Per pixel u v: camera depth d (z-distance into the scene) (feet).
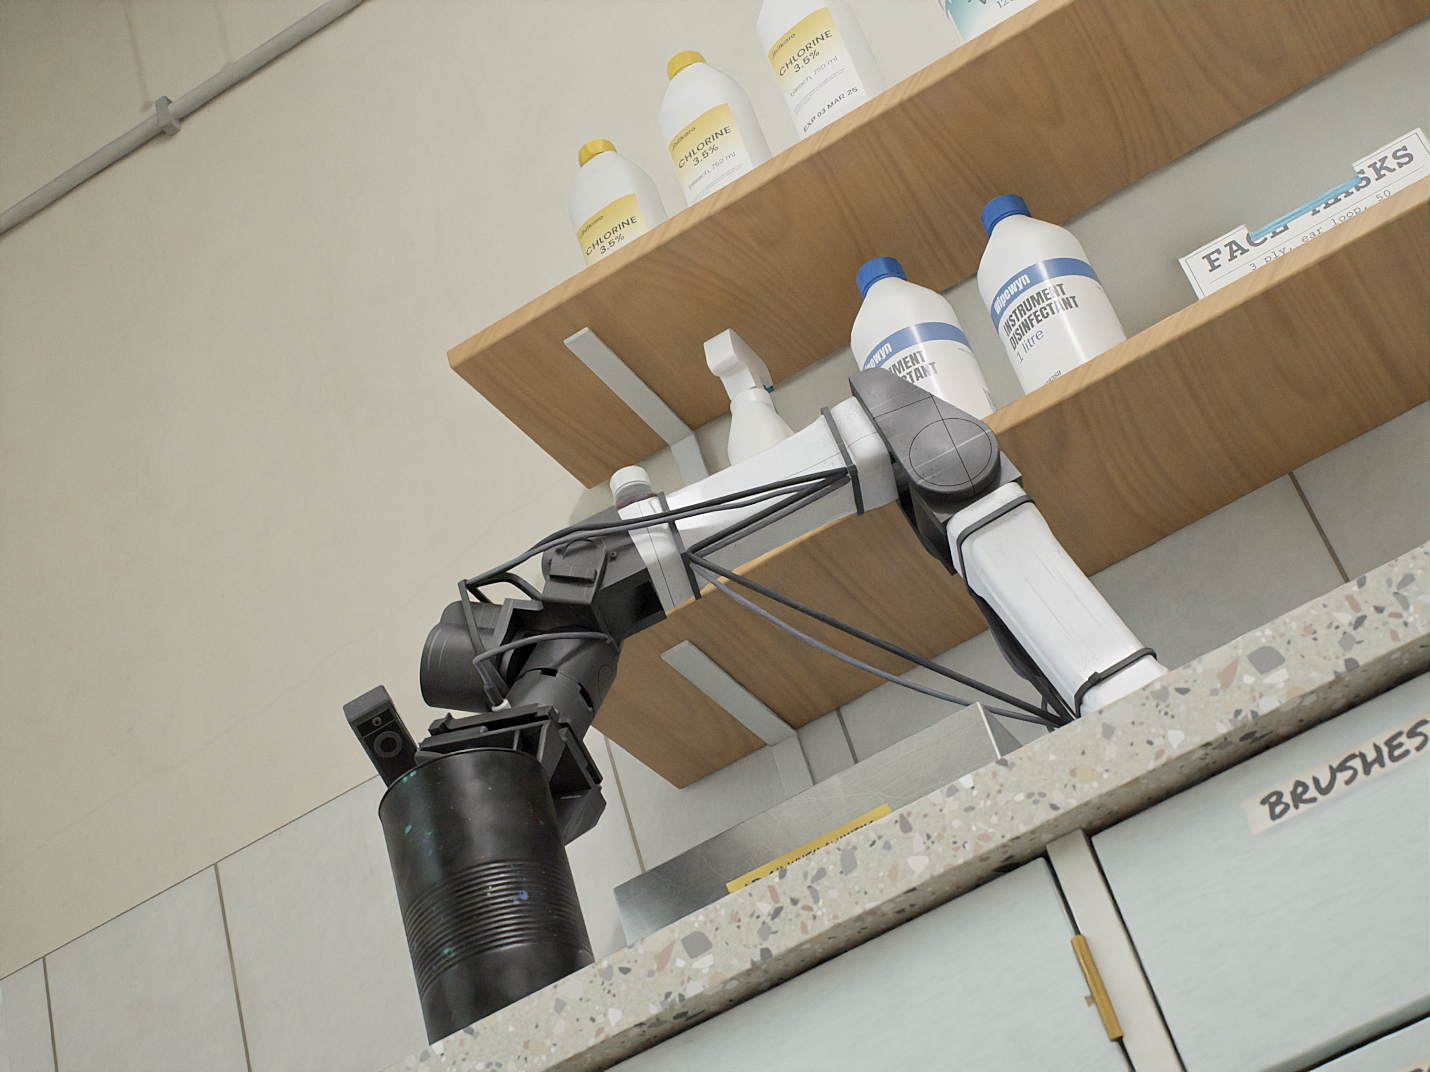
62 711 7.669
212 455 7.850
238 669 7.379
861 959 3.650
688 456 6.834
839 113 6.308
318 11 8.483
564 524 7.006
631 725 6.045
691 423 6.848
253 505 7.658
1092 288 5.889
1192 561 5.950
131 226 8.567
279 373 7.866
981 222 6.484
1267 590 5.820
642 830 6.384
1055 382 5.447
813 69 6.423
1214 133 6.446
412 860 4.365
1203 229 6.389
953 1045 3.519
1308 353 5.530
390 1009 6.524
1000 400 6.463
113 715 7.551
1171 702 3.516
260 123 8.470
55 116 9.072
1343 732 3.447
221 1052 6.737
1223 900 3.425
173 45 8.910
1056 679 4.868
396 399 7.557
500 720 4.838
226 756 7.247
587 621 5.130
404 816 4.416
